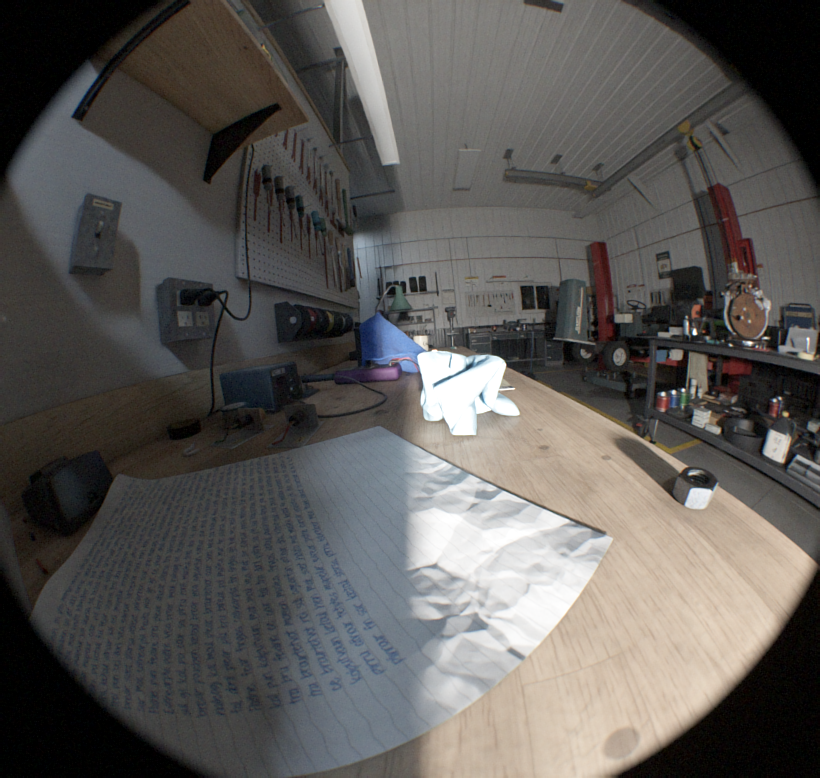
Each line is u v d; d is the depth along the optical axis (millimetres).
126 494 136
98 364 202
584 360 3334
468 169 3439
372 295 6295
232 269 530
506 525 129
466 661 54
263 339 677
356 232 6018
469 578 96
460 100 2109
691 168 1682
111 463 192
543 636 57
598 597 66
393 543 126
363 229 5978
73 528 63
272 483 193
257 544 119
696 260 2481
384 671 52
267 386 411
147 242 271
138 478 173
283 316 739
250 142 425
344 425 341
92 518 90
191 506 147
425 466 213
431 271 6066
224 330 514
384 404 431
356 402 460
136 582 61
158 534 106
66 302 135
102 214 144
